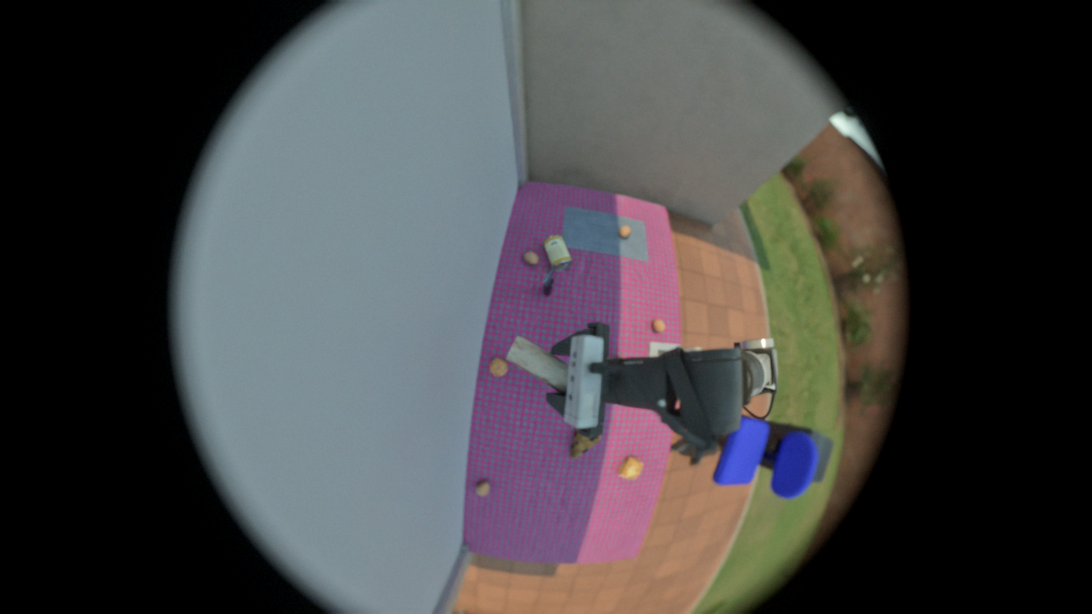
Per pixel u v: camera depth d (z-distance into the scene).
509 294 0.669
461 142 0.273
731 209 1.332
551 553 0.419
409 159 0.174
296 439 0.072
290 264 0.077
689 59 0.420
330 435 0.107
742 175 0.958
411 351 0.254
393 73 0.093
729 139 0.757
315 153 0.069
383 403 0.191
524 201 0.773
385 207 0.164
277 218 0.059
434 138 0.203
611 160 1.296
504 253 0.708
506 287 0.675
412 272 0.238
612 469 0.519
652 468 0.512
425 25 0.079
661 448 0.531
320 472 0.084
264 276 0.058
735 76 0.371
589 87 0.772
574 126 1.069
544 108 0.960
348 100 0.071
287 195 0.061
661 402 0.142
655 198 1.565
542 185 0.799
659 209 0.782
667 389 0.145
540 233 0.731
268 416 0.053
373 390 0.175
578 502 0.487
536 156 1.379
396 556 0.131
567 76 0.724
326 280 0.112
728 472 0.603
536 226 0.739
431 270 0.286
